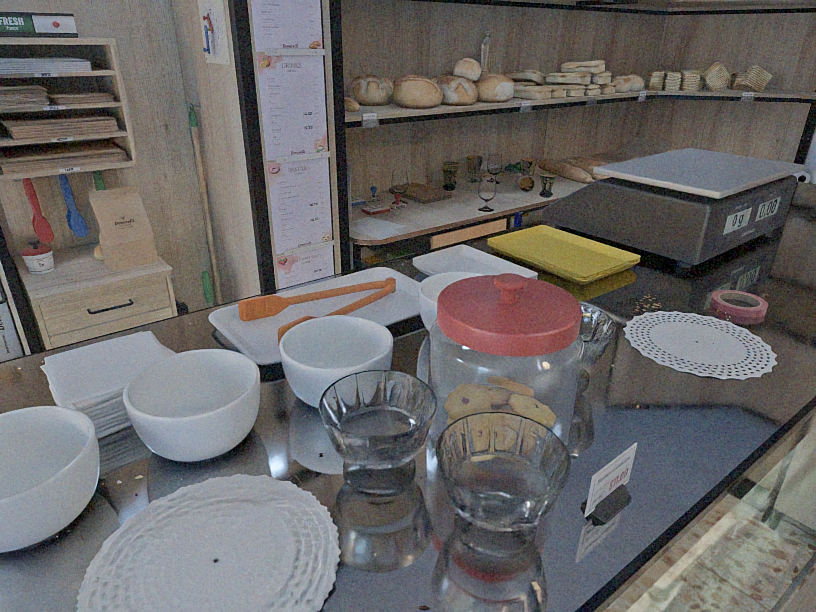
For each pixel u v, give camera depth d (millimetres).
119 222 1959
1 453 525
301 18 1842
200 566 451
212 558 458
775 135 3684
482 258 1056
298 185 2044
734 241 1106
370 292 940
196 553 462
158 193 2323
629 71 3987
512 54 3254
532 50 3340
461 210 2706
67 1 1926
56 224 2124
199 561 455
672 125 4189
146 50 2120
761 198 1119
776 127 3667
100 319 1920
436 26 2872
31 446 537
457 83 2496
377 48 2710
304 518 497
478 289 581
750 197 1082
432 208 2732
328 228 2186
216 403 641
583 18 3513
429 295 833
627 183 1130
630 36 3859
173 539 475
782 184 1168
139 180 2262
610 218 1143
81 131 1820
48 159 1798
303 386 615
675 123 4168
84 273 1946
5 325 1942
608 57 3792
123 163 1932
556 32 3411
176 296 2522
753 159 1241
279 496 525
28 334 1800
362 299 867
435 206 2765
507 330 501
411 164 3079
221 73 1926
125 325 1979
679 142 4181
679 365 747
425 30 2840
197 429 526
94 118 1844
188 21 2037
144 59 2126
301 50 1874
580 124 3855
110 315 1936
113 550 463
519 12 3178
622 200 1112
